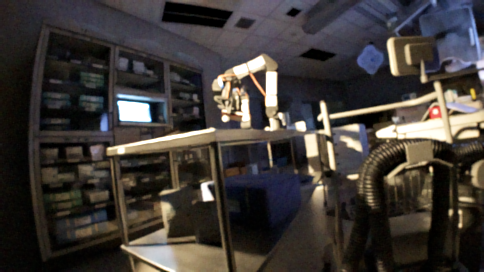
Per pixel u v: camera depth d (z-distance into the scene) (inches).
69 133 50.41
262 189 32.60
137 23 109.63
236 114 42.24
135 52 75.06
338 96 305.92
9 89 53.22
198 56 154.10
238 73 44.97
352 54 205.67
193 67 102.76
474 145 13.38
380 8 114.42
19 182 51.87
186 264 22.89
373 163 17.56
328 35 160.20
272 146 309.06
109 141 61.19
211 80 162.77
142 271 43.84
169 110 85.63
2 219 44.11
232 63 203.85
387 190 21.91
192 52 148.86
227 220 18.05
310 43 174.38
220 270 21.07
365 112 30.14
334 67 245.81
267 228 31.45
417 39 28.81
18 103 55.69
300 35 158.60
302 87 270.39
